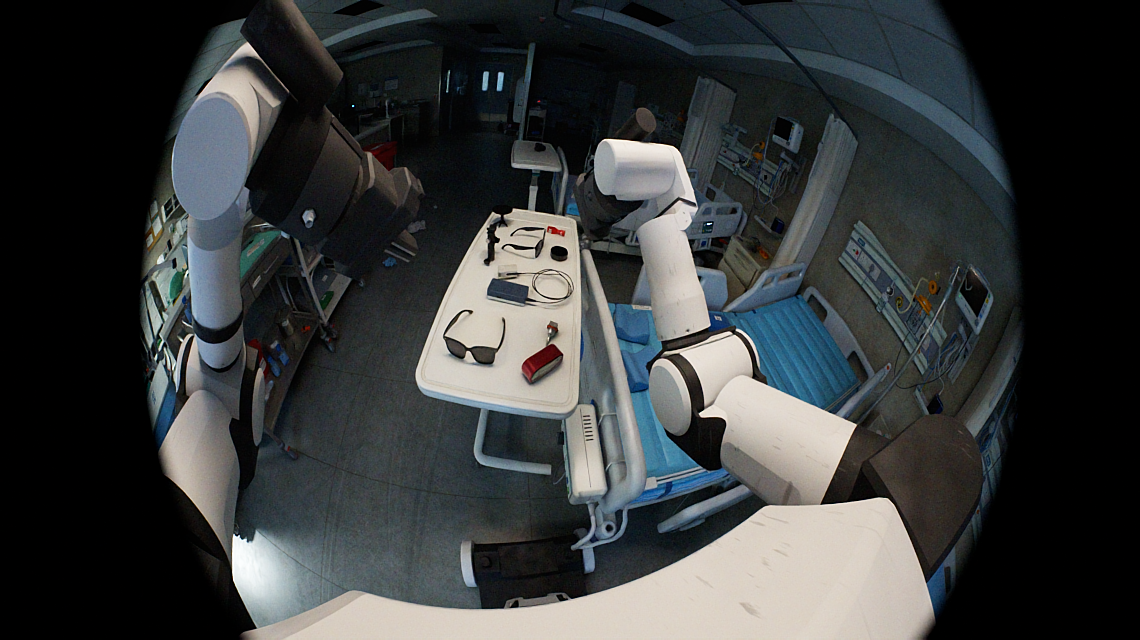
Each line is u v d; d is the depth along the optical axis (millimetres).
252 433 88
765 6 907
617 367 737
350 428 1083
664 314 304
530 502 1167
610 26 2555
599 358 865
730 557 60
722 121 2712
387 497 936
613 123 6148
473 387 550
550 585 787
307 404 1021
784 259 1772
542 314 757
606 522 756
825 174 1282
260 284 614
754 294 1611
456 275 789
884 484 58
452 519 995
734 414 213
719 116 2702
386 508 896
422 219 2800
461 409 1426
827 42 760
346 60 3391
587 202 435
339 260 173
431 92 5348
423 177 3765
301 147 79
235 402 74
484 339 649
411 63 4653
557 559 844
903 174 716
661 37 2504
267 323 932
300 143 77
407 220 209
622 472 670
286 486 625
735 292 2200
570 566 842
